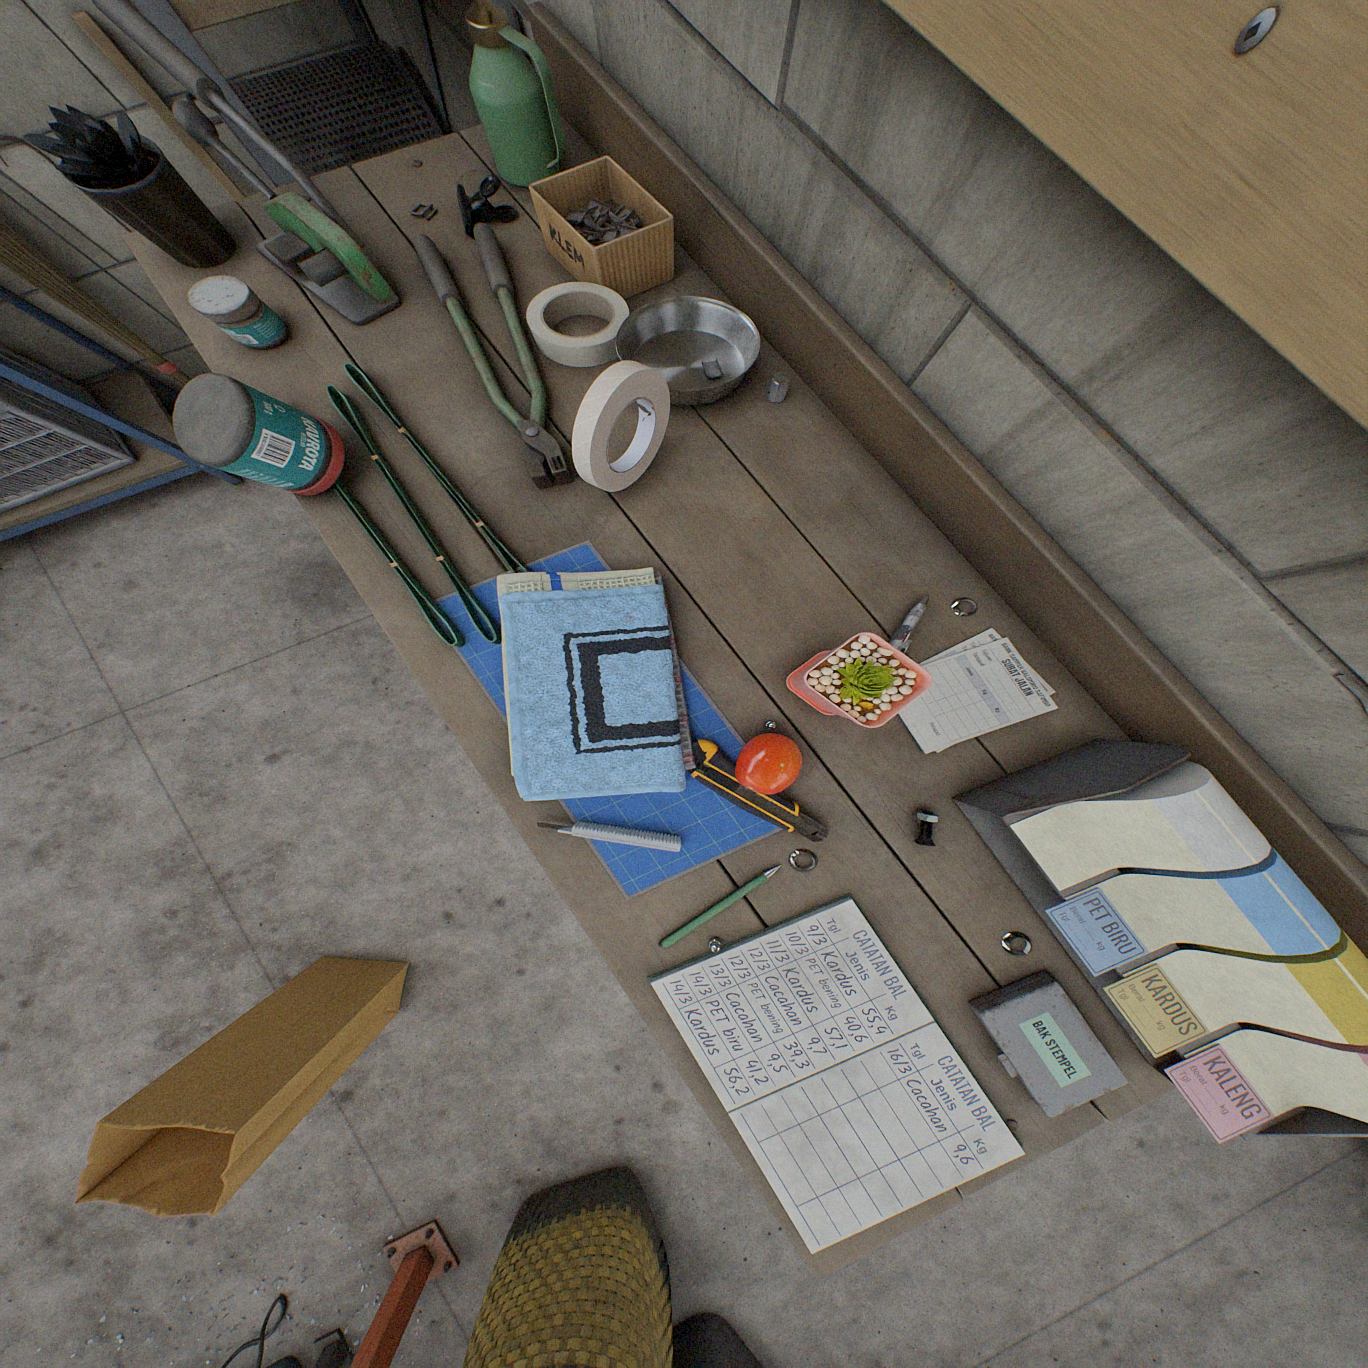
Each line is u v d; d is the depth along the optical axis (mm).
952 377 324
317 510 408
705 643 389
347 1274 1000
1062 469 301
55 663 1230
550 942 1118
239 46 826
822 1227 311
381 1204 1023
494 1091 1062
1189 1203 1033
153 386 1293
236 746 1195
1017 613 392
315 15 827
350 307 437
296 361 435
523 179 462
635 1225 926
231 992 1095
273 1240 1010
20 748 1191
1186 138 163
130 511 1308
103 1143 692
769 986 337
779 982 338
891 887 356
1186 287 204
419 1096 1060
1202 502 249
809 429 425
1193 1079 281
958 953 348
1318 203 150
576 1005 1095
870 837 363
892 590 399
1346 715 255
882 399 367
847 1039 331
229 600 1264
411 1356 976
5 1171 1029
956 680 380
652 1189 1031
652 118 407
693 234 431
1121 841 297
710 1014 334
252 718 1208
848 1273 1006
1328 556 221
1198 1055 284
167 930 1118
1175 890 286
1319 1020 261
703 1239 1015
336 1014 924
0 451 1057
